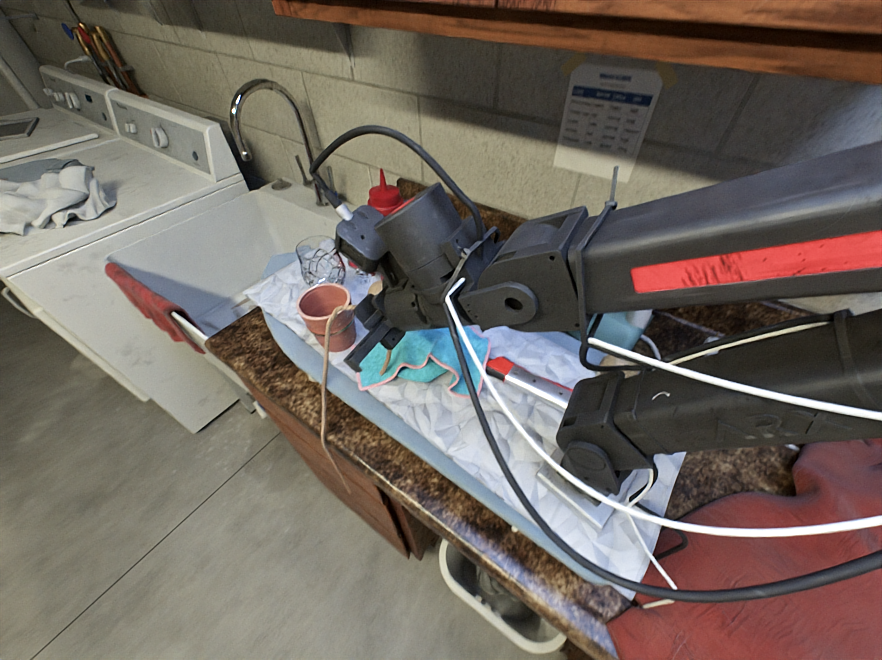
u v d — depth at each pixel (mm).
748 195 163
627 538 375
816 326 209
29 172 1216
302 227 1229
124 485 1420
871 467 502
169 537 1294
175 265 1135
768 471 534
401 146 920
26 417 1627
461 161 843
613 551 367
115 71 1449
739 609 377
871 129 462
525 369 506
